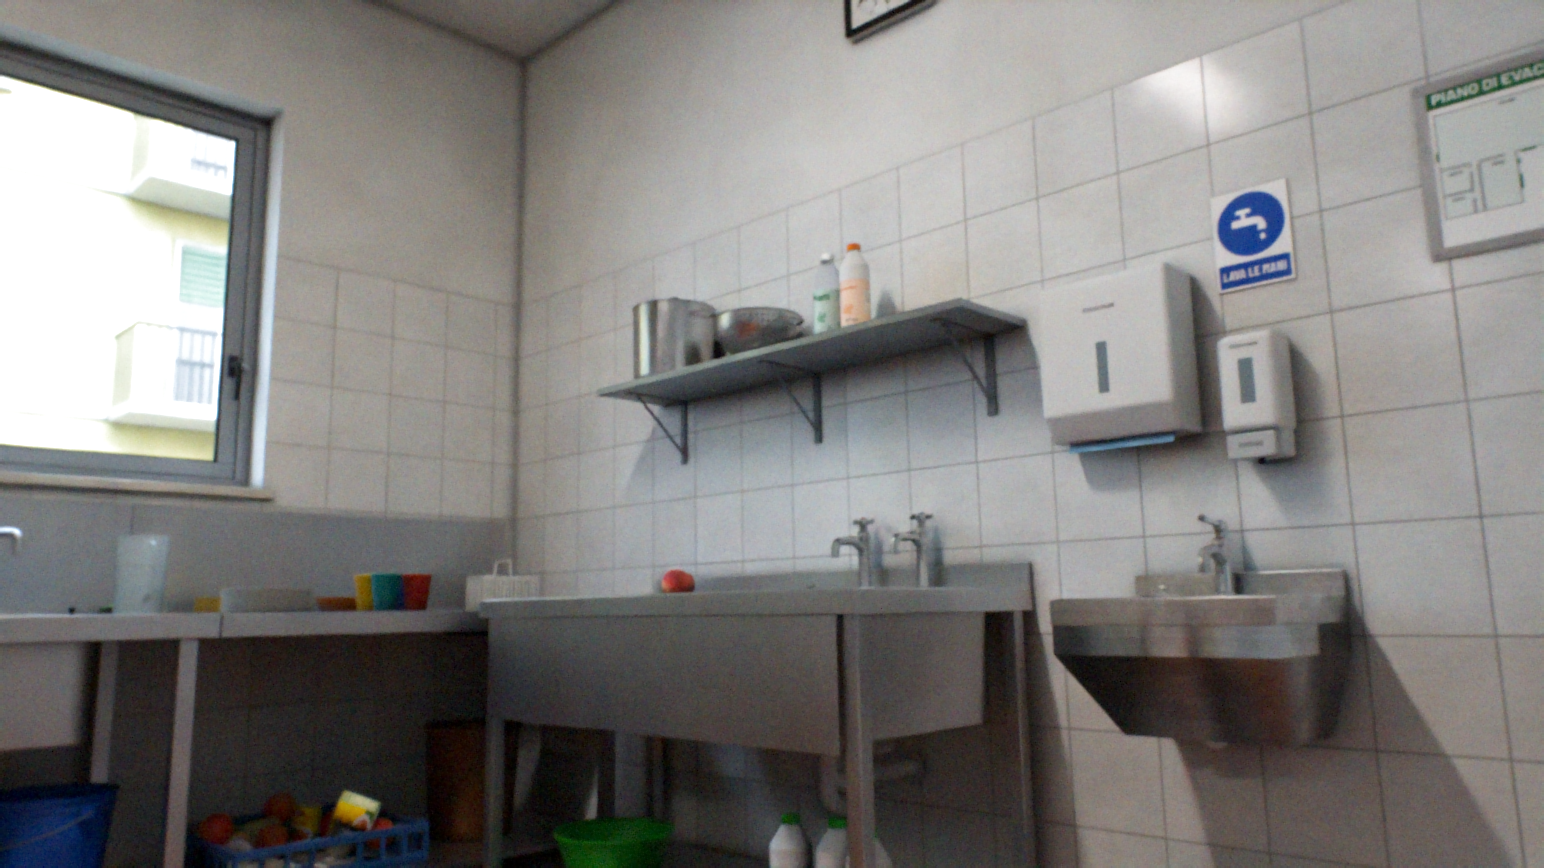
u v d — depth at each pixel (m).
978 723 2.296
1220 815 2.088
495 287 4.021
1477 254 1.882
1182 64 2.304
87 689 2.410
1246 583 2.082
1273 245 2.126
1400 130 1.990
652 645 2.378
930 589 2.155
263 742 3.236
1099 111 2.432
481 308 3.960
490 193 4.057
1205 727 1.900
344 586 3.454
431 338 3.800
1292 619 1.757
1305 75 2.121
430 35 3.958
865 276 2.694
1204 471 2.179
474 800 3.127
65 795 2.596
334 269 3.579
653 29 3.667
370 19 3.794
